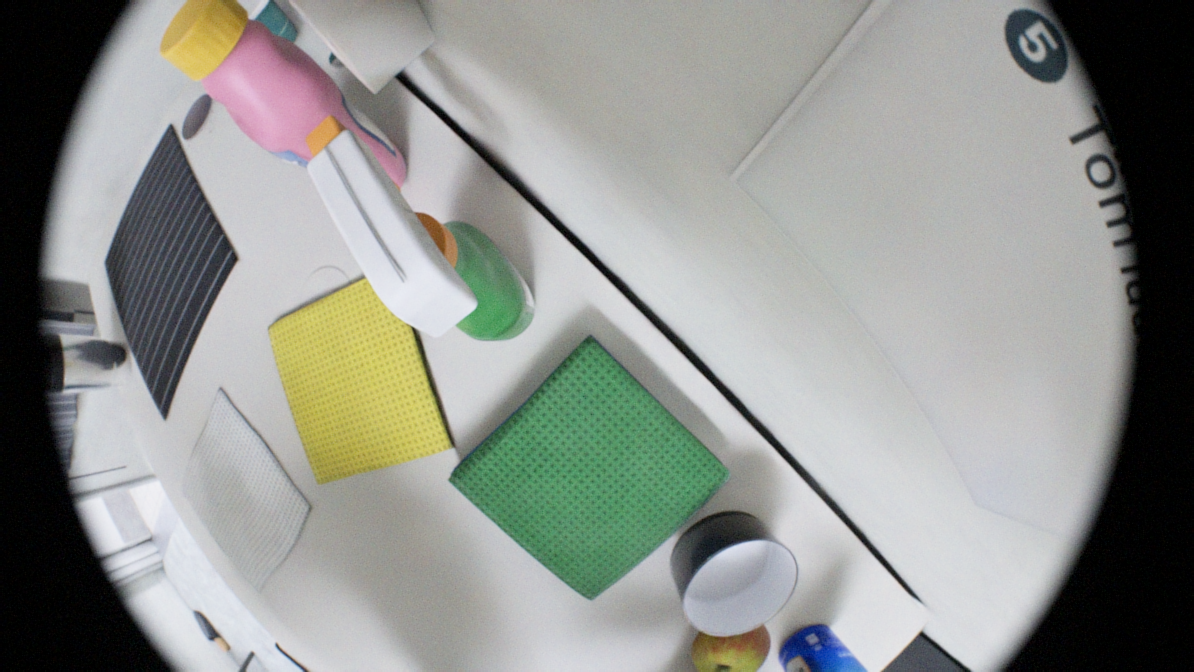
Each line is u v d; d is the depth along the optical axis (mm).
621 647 345
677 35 79
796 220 98
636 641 346
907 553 254
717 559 344
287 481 352
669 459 329
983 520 103
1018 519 75
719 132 99
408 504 356
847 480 260
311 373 354
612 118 139
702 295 224
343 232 147
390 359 355
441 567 352
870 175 64
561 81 144
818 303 124
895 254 73
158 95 375
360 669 338
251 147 381
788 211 98
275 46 176
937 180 50
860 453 193
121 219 371
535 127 215
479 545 354
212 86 158
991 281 51
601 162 184
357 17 149
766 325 179
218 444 354
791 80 65
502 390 364
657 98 107
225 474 352
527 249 372
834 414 187
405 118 381
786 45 59
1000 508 84
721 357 304
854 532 415
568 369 334
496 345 366
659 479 328
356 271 371
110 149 333
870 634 341
